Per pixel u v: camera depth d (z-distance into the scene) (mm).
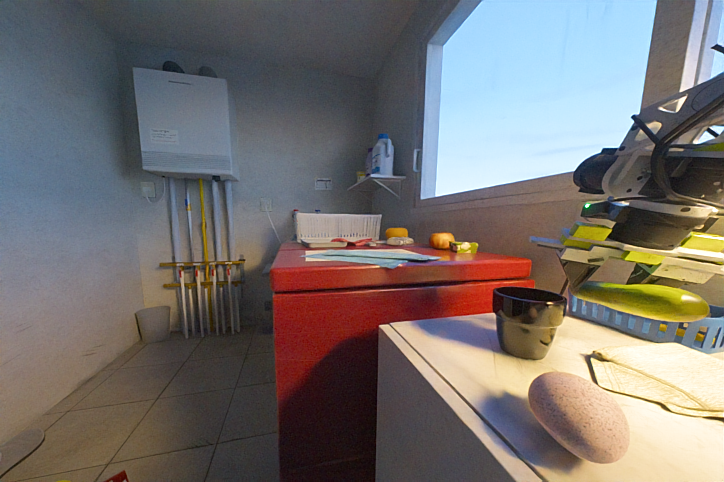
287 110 1717
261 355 1419
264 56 1588
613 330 411
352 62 1643
